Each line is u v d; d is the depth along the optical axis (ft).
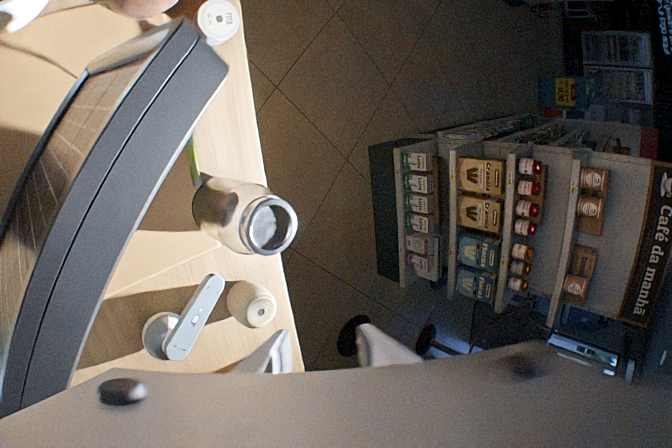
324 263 6.294
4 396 0.348
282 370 0.402
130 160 0.488
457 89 8.378
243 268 1.886
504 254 5.111
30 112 1.006
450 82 8.089
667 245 3.573
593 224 4.240
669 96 12.620
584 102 11.985
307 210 5.782
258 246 1.263
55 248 0.417
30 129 1.022
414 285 8.647
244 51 1.620
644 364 13.041
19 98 0.956
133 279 1.465
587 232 4.348
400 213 6.243
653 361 11.250
